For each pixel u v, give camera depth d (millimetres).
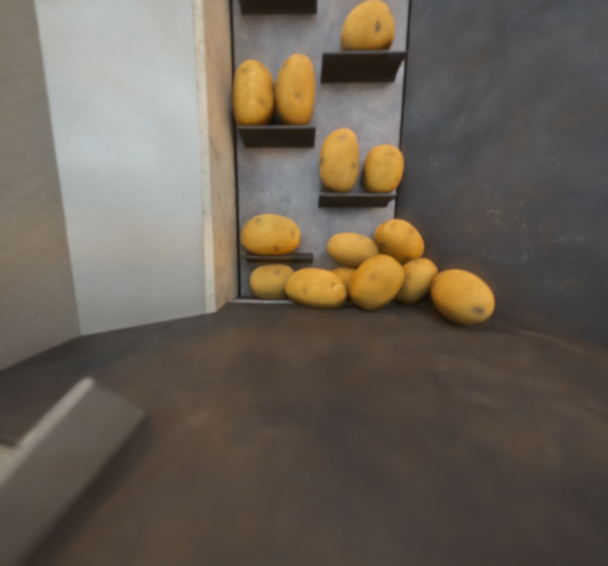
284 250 372
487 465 108
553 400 152
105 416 109
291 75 324
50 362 193
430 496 95
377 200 384
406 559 76
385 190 366
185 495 95
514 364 194
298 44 375
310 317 304
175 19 267
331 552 78
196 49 283
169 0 261
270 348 219
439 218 357
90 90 231
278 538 82
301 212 415
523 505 92
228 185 374
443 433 126
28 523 79
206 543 80
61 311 229
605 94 253
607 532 84
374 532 83
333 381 170
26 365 188
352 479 102
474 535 83
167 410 141
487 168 316
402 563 76
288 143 392
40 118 209
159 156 273
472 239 326
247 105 337
